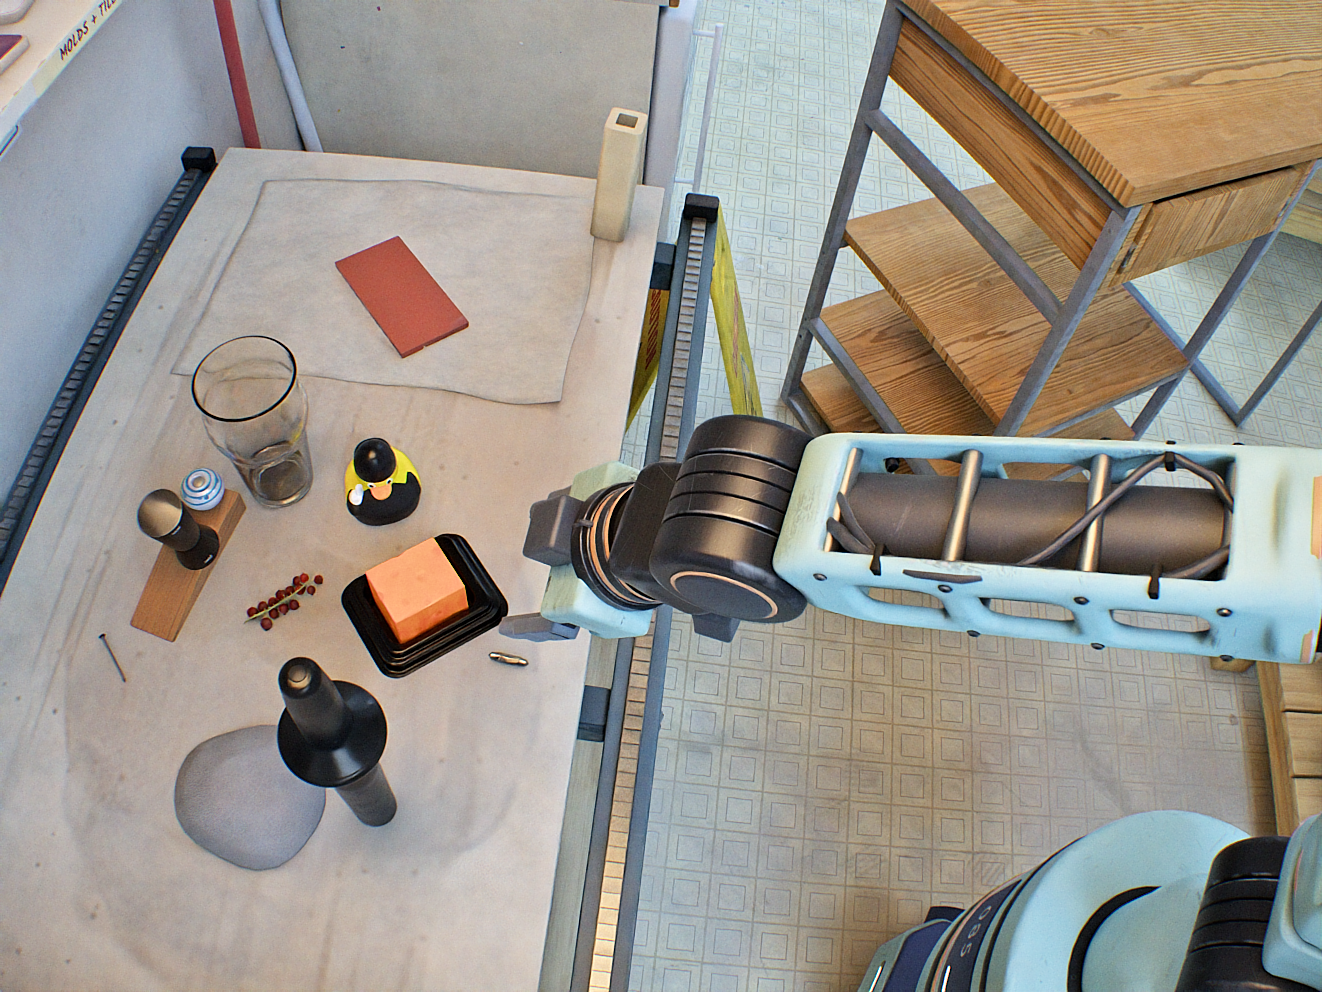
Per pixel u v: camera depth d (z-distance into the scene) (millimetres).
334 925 700
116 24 968
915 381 1836
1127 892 787
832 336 1873
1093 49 1238
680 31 1424
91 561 837
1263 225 1330
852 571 402
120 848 705
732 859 1590
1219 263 2555
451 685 817
